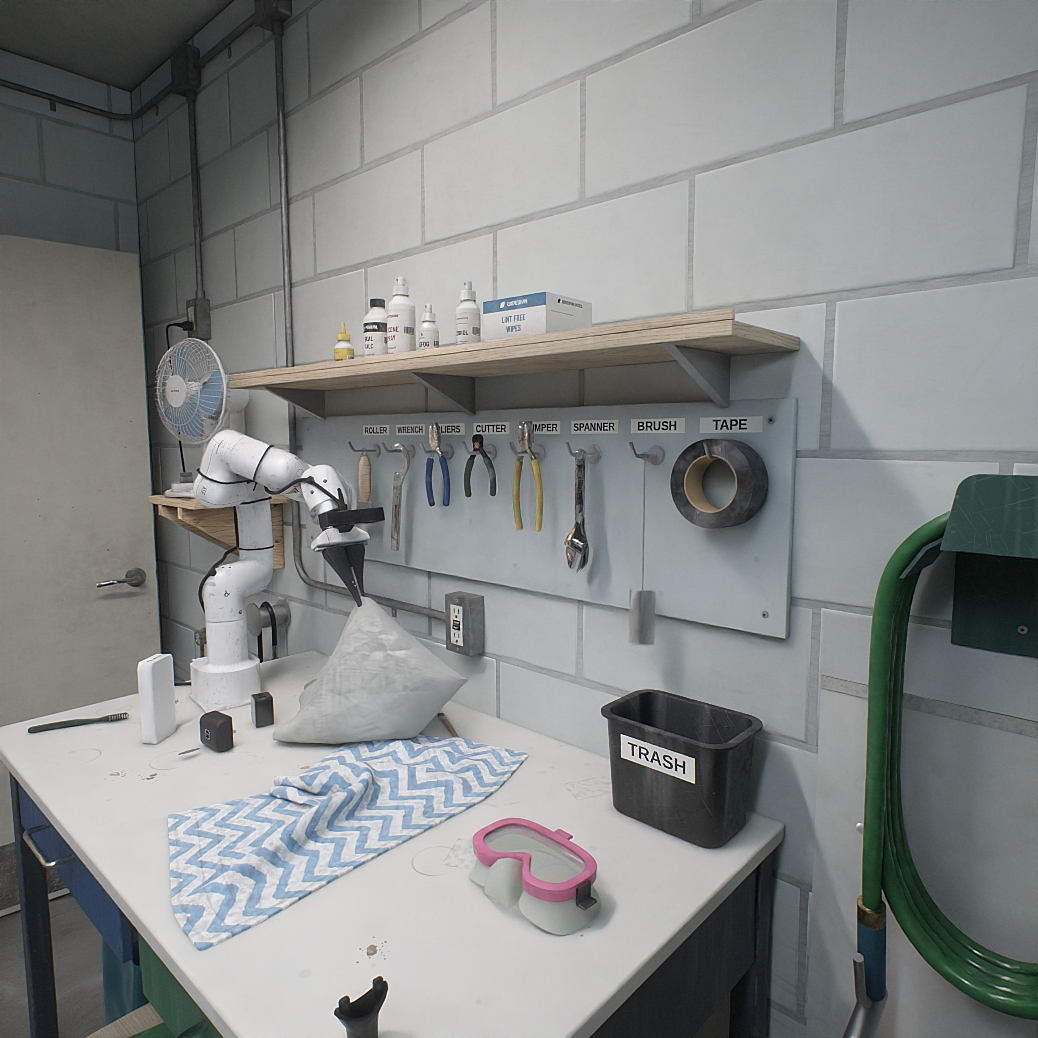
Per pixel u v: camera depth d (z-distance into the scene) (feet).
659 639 3.734
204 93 6.647
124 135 7.771
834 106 2.956
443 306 4.664
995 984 2.551
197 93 6.758
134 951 5.804
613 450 3.769
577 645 4.122
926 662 2.880
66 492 7.138
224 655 4.789
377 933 2.591
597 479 3.855
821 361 3.067
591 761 3.965
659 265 3.562
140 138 7.732
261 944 2.537
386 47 4.844
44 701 7.159
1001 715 2.708
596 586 3.917
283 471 4.523
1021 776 2.683
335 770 3.534
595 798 3.558
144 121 7.613
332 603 5.845
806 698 3.227
